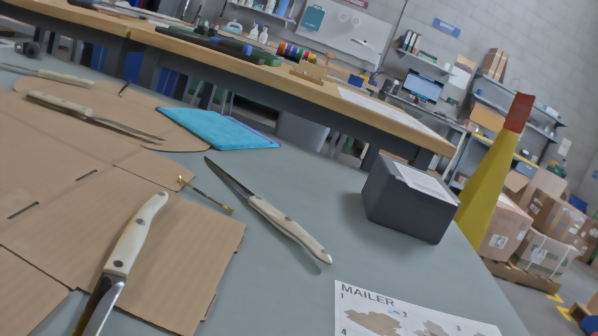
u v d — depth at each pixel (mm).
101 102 517
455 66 4544
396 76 4686
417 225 471
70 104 422
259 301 251
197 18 4700
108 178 321
